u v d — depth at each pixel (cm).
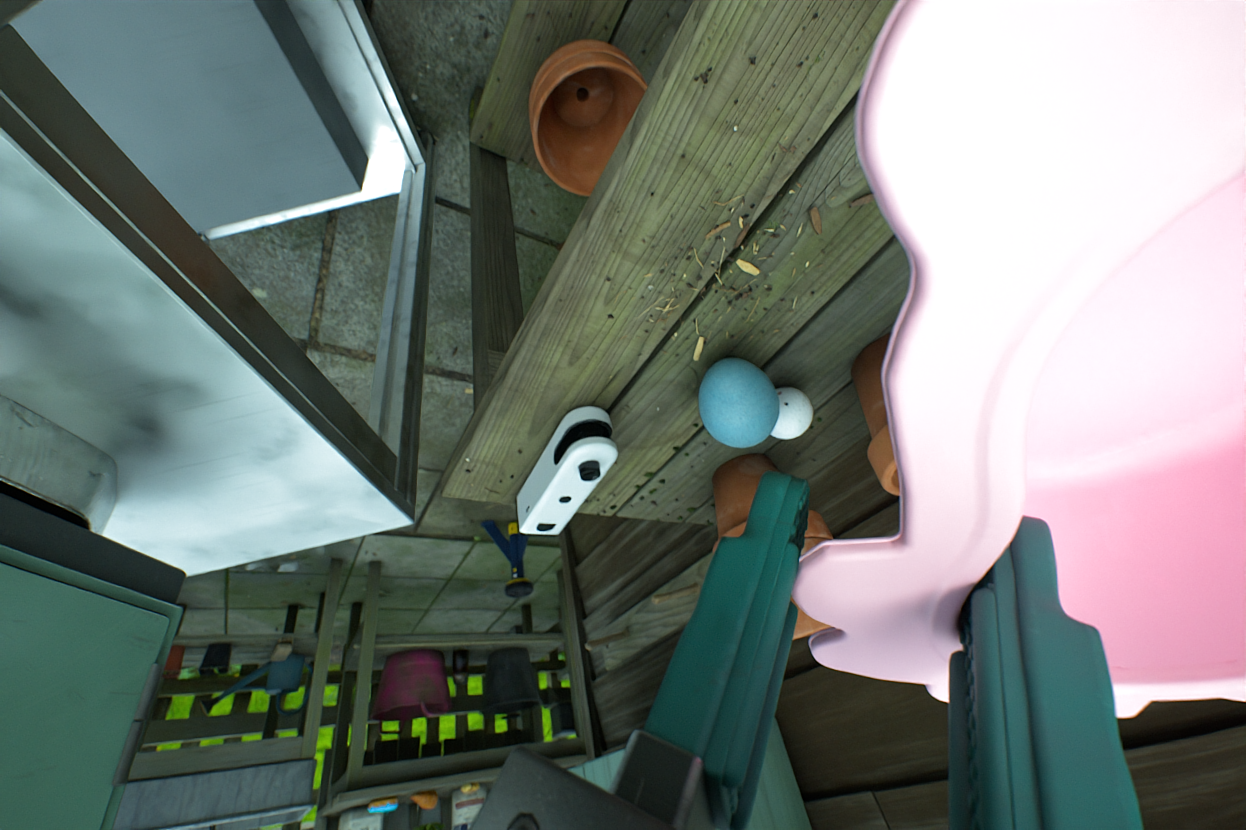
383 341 59.5
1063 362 11.9
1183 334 11.0
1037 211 5.3
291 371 35.3
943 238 5.7
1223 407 12.0
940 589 10.0
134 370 29.6
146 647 33.4
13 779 25.1
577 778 7.3
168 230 27.3
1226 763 32.0
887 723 50.8
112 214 24.0
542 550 243.7
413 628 296.5
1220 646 10.9
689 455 49.1
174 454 35.7
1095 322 11.2
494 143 73.3
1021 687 7.9
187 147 67.4
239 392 32.4
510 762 7.6
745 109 24.8
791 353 40.0
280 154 70.0
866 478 57.8
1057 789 6.8
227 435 35.2
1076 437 13.2
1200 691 10.8
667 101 23.8
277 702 198.0
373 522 47.5
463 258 116.1
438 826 211.4
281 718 242.9
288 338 35.9
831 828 53.2
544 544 241.1
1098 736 7.2
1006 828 6.7
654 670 82.7
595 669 98.8
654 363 38.1
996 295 6.0
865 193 29.7
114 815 29.6
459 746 244.4
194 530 43.4
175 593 37.1
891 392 7.3
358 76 73.1
